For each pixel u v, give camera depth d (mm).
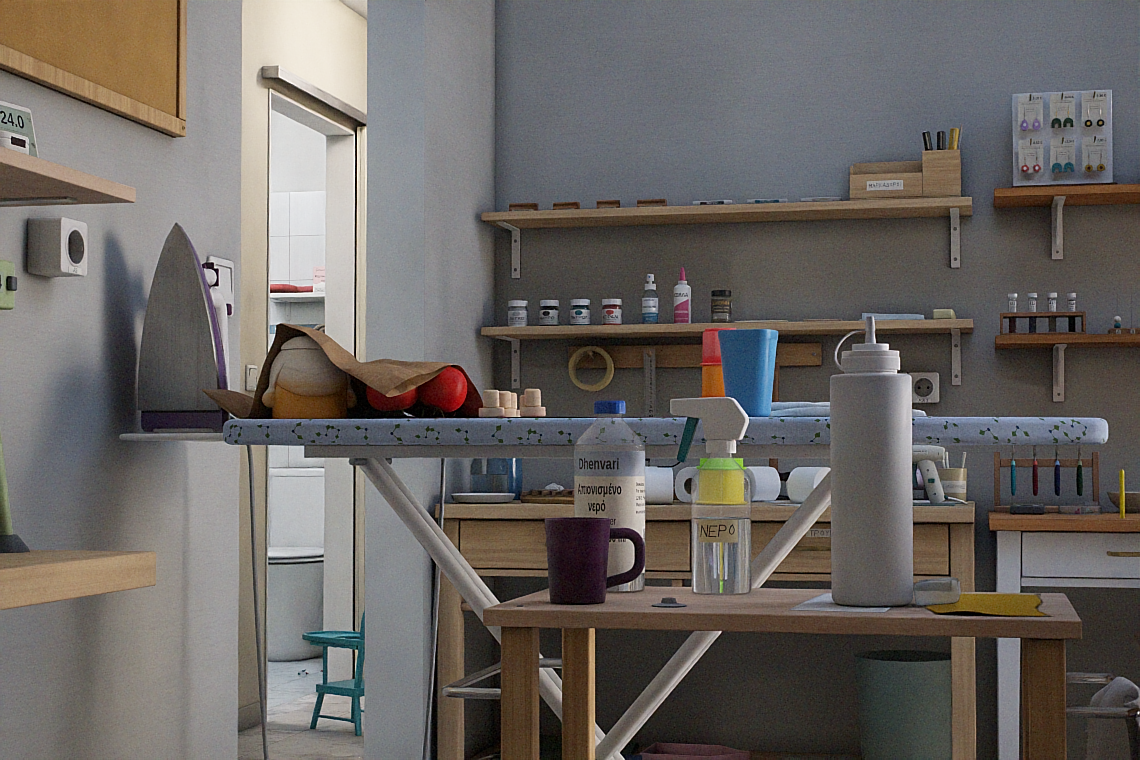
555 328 3854
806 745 3865
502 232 4060
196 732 2501
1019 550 3315
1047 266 3787
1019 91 3813
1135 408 3736
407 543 3530
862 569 1622
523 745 1616
